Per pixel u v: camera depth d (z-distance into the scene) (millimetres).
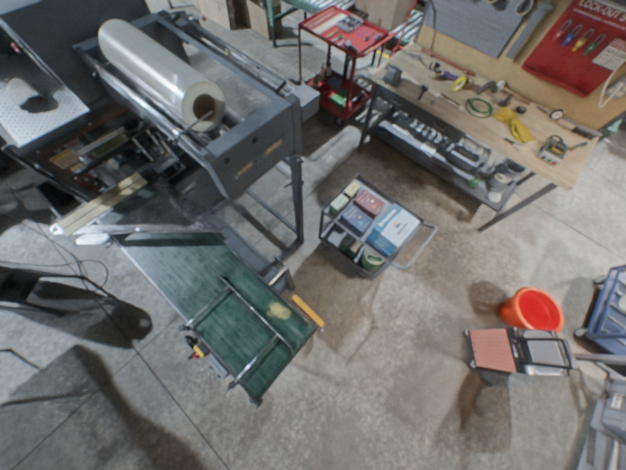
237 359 1214
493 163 2867
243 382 1175
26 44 925
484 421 1818
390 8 2396
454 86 1926
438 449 1738
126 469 1625
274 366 1208
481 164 2565
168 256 1417
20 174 2535
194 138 862
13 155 1093
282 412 1789
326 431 1754
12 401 1749
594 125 1828
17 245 2223
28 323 1962
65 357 1875
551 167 1690
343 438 1741
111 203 1428
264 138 927
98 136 1763
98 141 1306
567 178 1655
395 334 2043
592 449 1592
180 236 1471
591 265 2379
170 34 1197
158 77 770
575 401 1896
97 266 2174
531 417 1841
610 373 1791
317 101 1060
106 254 2223
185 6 3985
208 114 835
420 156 2575
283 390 1846
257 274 1363
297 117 1003
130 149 1726
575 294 2251
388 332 2047
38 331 1941
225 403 1797
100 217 1393
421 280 2245
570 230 2533
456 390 1893
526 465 1721
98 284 2110
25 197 2427
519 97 1951
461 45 2030
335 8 2532
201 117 826
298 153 1197
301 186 1479
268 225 2412
